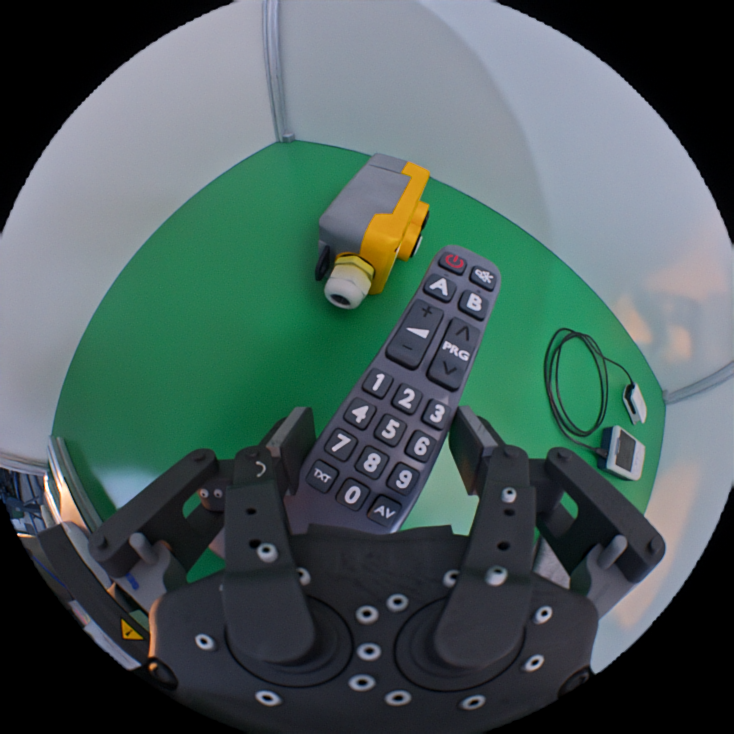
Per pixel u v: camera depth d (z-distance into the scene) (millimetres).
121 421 180
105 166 90
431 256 253
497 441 80
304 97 231
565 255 266
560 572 148
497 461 61
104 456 163
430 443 91
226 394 199
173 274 234
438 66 117
